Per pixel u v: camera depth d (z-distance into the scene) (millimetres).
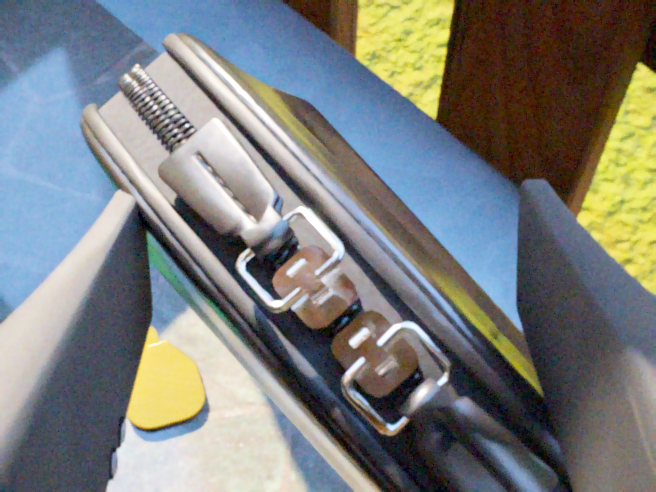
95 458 122
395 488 140
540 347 144
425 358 142
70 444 111
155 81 167
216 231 146
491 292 416
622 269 123
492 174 438
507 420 141
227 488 383
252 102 155
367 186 194
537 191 152
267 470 385
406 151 443
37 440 99
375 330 140
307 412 143
